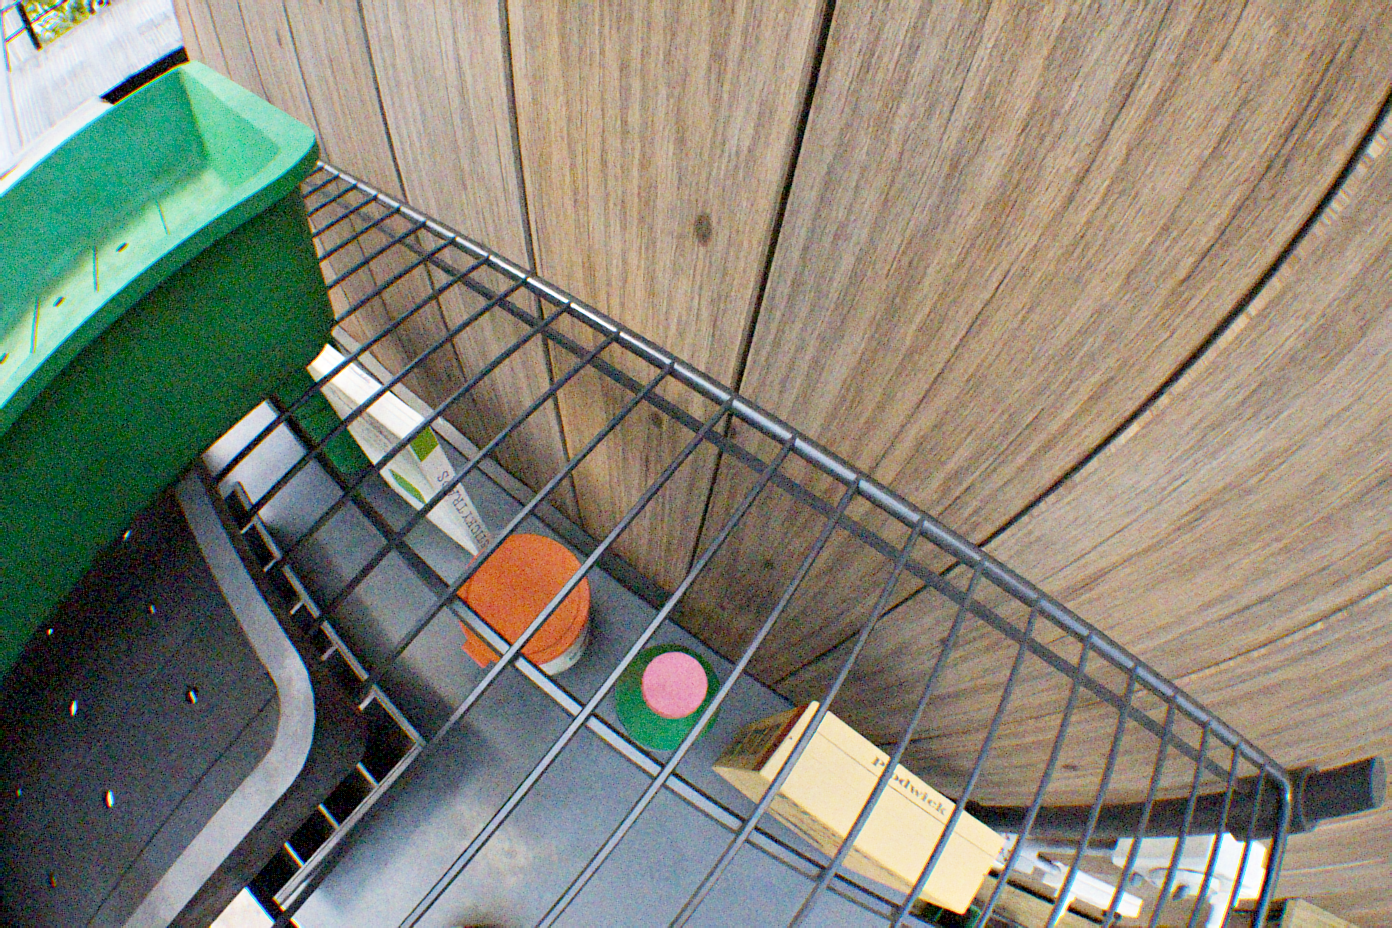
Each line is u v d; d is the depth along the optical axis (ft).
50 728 0.269
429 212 1.035
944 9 0.317
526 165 0.753
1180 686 0.617
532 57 0.587
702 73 0.490
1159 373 0.402
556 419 1.376
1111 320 0.407
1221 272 0.303
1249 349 0.318
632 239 0.741
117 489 0.246
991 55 0.323
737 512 0.554
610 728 0.437
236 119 0.310
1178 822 0.574
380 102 0.853
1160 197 0.307
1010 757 1.171
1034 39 0.291
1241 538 0.421
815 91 0.445
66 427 0.187
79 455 0.204
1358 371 0.236
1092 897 1.488
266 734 0.357
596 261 0.825
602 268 0.828
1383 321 0.196
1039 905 2.231
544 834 1.187
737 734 1.397
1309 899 0.609
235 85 0.345
